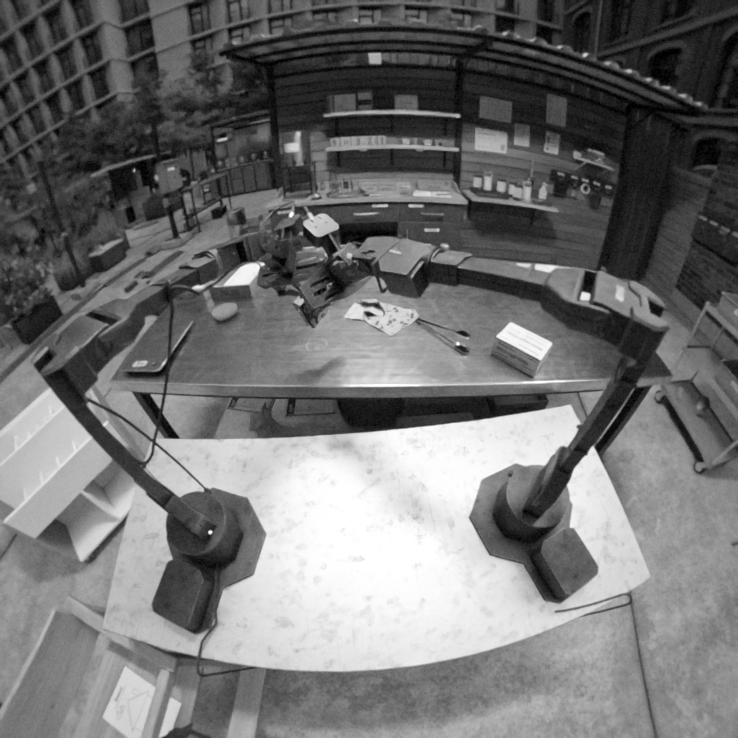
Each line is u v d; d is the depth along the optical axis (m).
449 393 0.725
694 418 1.373
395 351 0.802
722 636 0.539
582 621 0.815
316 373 0.747
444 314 0.928
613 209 2.458
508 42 1.097
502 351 0.751
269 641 0.338
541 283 0.274
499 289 0.307
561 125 1.993
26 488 0.714
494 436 0.648
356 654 0.331
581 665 0.666
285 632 0.354
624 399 0.263
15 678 0.430
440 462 0.608
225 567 0.425
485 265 0.323
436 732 0.567
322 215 0.479
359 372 0.747
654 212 2.636
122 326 0.231
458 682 0.720
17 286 2.368
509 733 0.525
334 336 0.856
